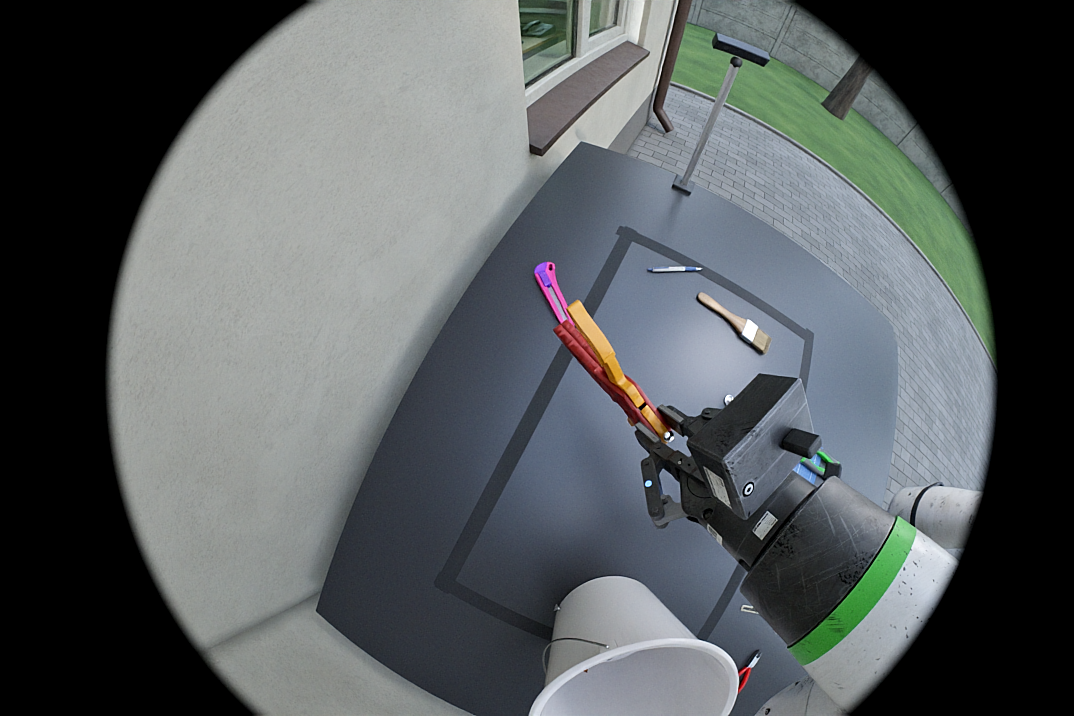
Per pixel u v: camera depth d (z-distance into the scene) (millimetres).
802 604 87
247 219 193
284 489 394
